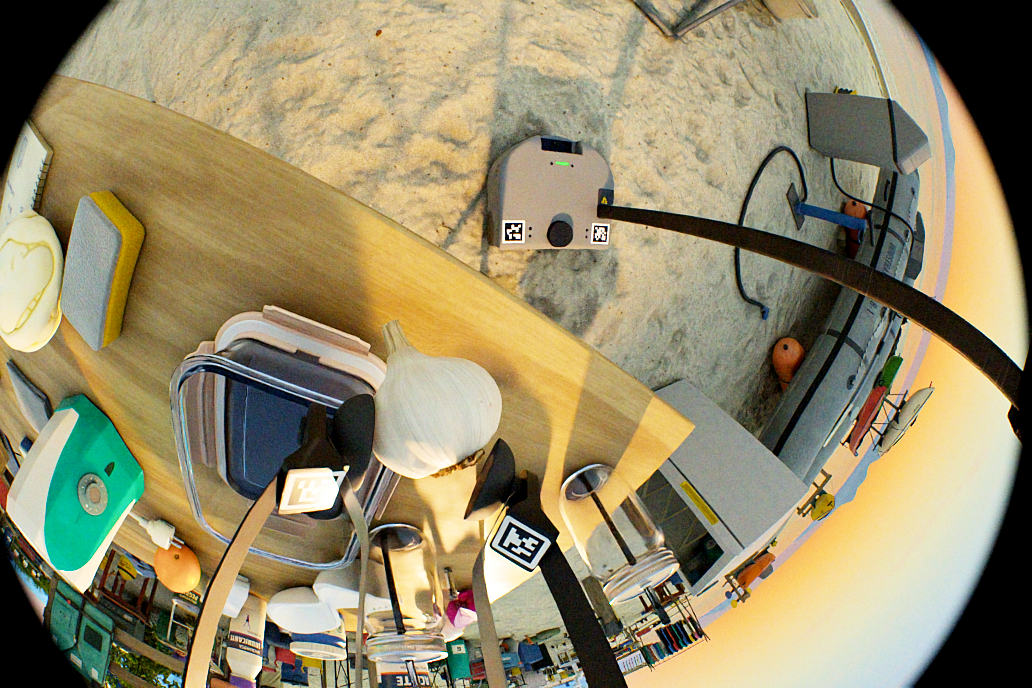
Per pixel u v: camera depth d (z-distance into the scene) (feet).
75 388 0.380
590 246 2.749
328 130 2.101
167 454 0.608
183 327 0.494
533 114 2.478
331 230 0.522
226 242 0.459
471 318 0.686
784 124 2.920
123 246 0.304
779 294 4.632
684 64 2.348
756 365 5.413
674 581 10.974
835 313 3.918
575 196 2.483
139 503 0.641
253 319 0.533
